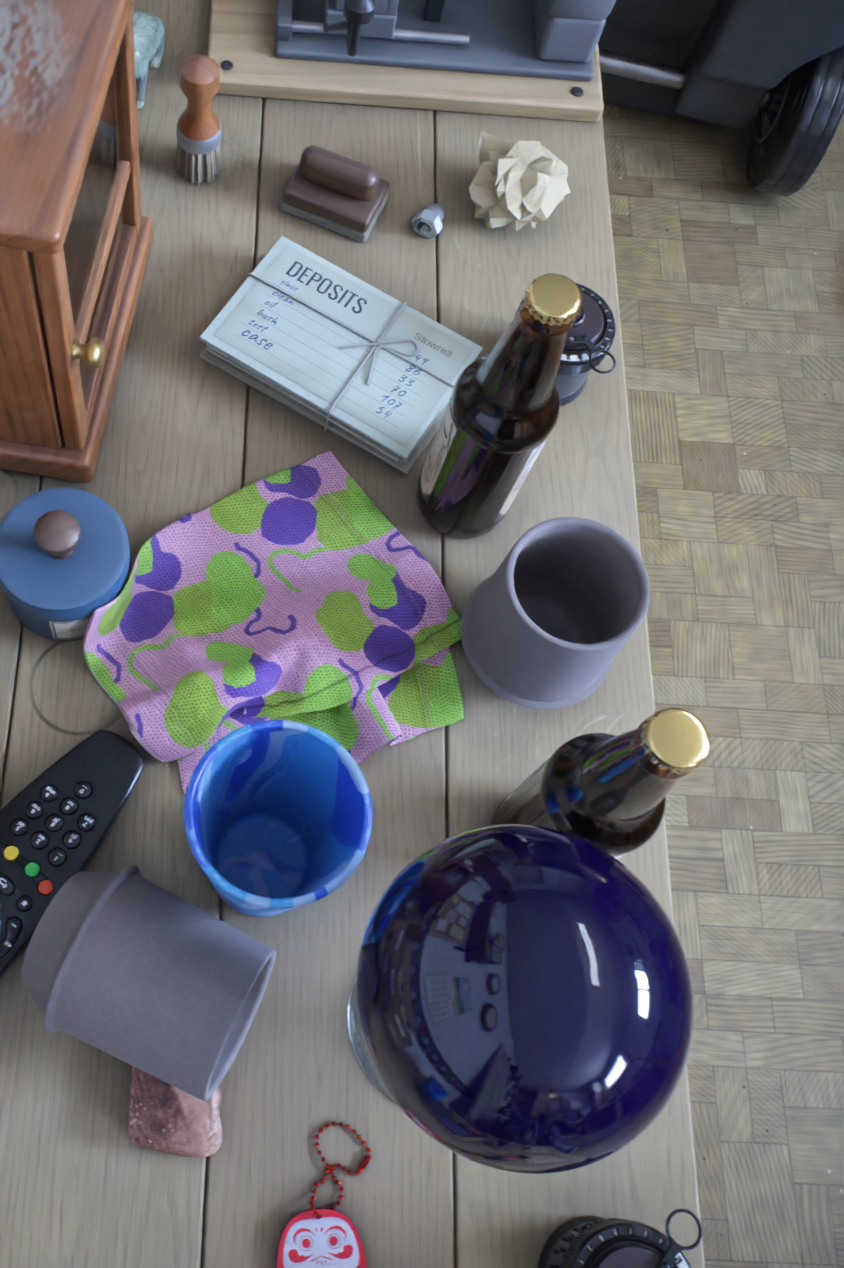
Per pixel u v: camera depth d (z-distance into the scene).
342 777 0.620
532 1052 0.456
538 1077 0.456
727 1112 1.381
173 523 0.793
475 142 0.948
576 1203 0.659
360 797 0.602
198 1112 0.653
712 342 1.795
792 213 1.899
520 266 0.903
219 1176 0.655
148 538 0.800
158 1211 0.647
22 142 0.592
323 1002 0.693
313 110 0.951
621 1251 0.593
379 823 0.735
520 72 0.951
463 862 0.502
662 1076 0.472
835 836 1.513
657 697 1.572
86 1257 0.637
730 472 1.710
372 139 0.943
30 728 0.746
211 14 0.965
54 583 0.723
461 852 0.509
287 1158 0.660
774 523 1.682
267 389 0.843
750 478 1.708
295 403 0.839
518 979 0.462
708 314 1.814
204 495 0.815
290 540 0.802
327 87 0.941
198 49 0.969
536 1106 0.458
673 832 1.504
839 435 1.744
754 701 1.577
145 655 0.762
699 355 1.785
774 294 1.836
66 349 0.676
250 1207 0.650
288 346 0.835
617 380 0.869
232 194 0.915
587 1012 0.458
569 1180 0.664
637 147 1.934
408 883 0.513
